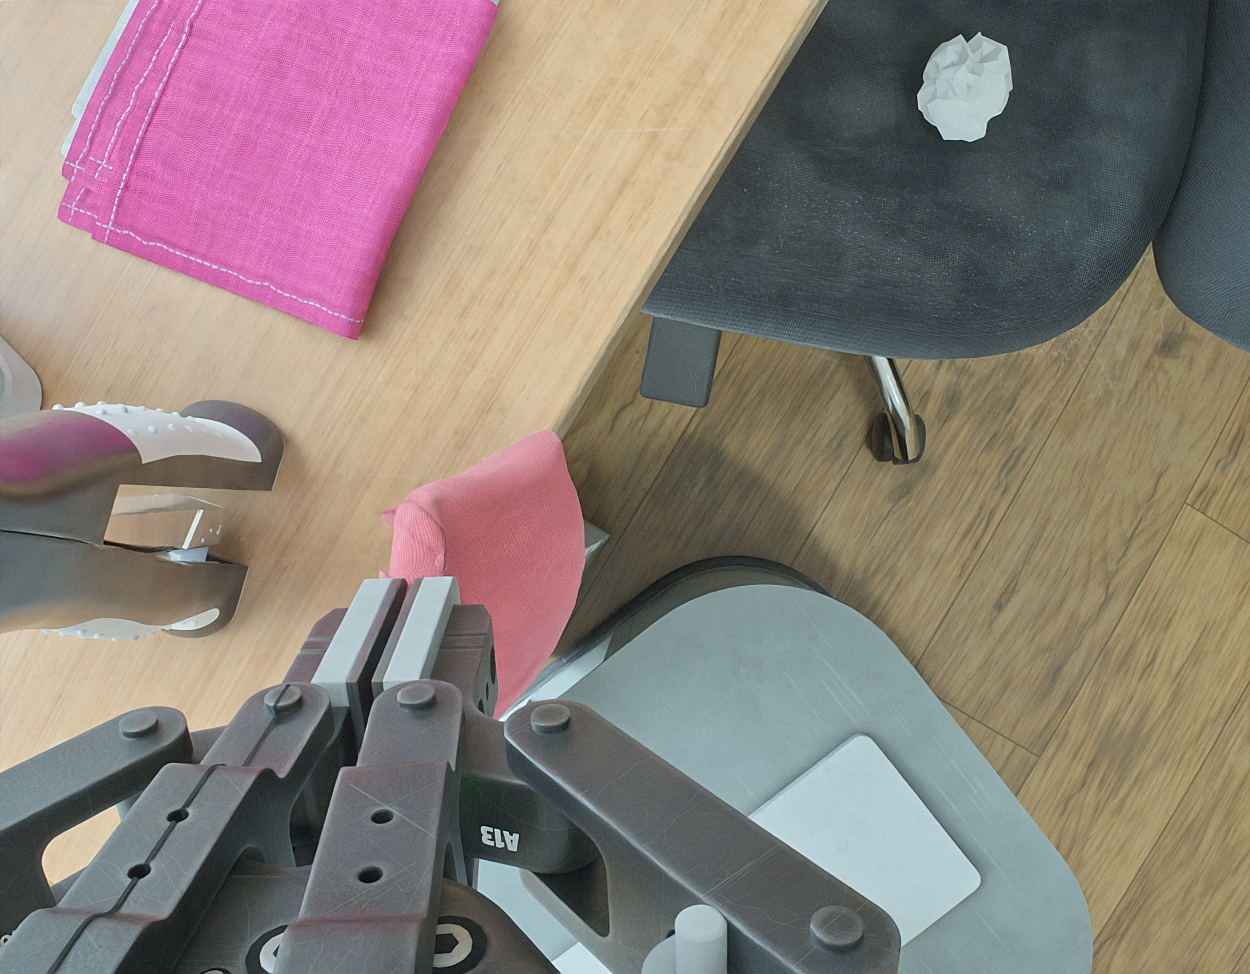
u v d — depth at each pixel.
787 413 1.061
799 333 0.565
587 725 0.128
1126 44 0.530
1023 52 0.535
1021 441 1.049
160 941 0.089
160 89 0.338
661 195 0.338
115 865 0.098
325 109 0.335
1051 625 1.041
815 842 0.740
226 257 0.339
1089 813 1.031
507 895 0.758
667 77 0.340
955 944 0.742
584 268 0.338
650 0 0.341
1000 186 0.531
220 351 0.343
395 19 0.336
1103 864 1.028
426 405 0.339
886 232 0.531
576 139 0.340
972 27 0.539
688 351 0.693
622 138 0.339
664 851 0.105
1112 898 1.026
